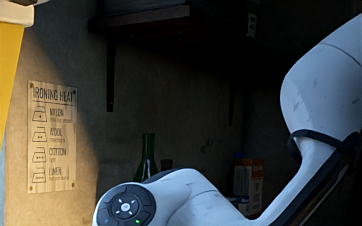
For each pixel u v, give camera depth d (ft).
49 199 3.661
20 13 0.988
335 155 1.979
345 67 2.021
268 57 4.807
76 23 3.749
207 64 5.283
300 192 1.981
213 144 5.875
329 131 2.000
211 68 5.537
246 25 4.283
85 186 3.988
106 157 4.185
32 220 3.536
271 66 5.314
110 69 4.115
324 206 6.131
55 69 3.604
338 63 2.034
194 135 5.459
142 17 3.579
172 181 2.155
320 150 1.999
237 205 5.315
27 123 3.423
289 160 6.329
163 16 3.488
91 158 4.023
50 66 3.560
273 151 6.435
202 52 4.638
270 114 6.421
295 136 2.064
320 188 1.976
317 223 6.192
